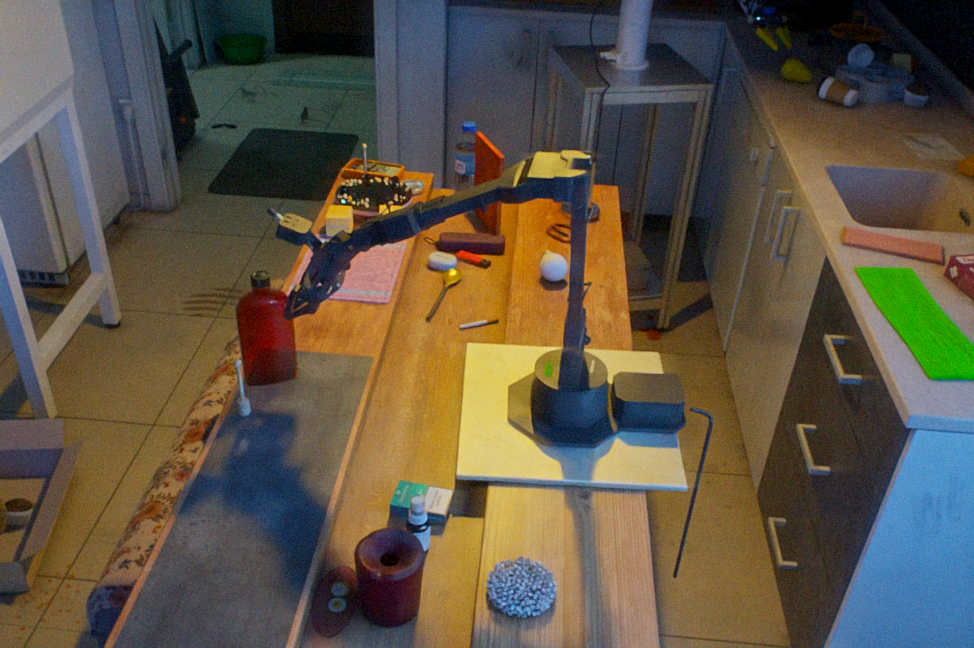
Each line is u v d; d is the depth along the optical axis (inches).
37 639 85.17
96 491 101.00
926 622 70.91
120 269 139.39
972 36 107.96
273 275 139.48
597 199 89.63
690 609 90.55
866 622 71.51
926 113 105.40
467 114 145.62
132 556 71.08
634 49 111.71
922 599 69.52
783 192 94.02
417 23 133.93
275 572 50.39
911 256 76.94
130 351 122.37
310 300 57.51
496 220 84.30
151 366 119.84
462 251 82.08
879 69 110.69
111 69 142.11
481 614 48.58
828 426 77.69
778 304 96.06
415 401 65.24
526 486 56.60
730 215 122.13
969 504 63.78
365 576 47.11
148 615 47.78
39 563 92.23
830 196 86.47
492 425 60.53
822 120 102.49
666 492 103.89
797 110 104.79
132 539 72.65
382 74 138.16
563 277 77.28
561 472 57.06
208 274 139.07
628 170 148.56
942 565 67.32
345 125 188.73
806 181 89.05
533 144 147.49
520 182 52.93
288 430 60.09
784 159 95.27
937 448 61.26
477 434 59.74
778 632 88.65
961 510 64.16
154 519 74.09
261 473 56.71
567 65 113.37
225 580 49.82
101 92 138.36
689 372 122.76
